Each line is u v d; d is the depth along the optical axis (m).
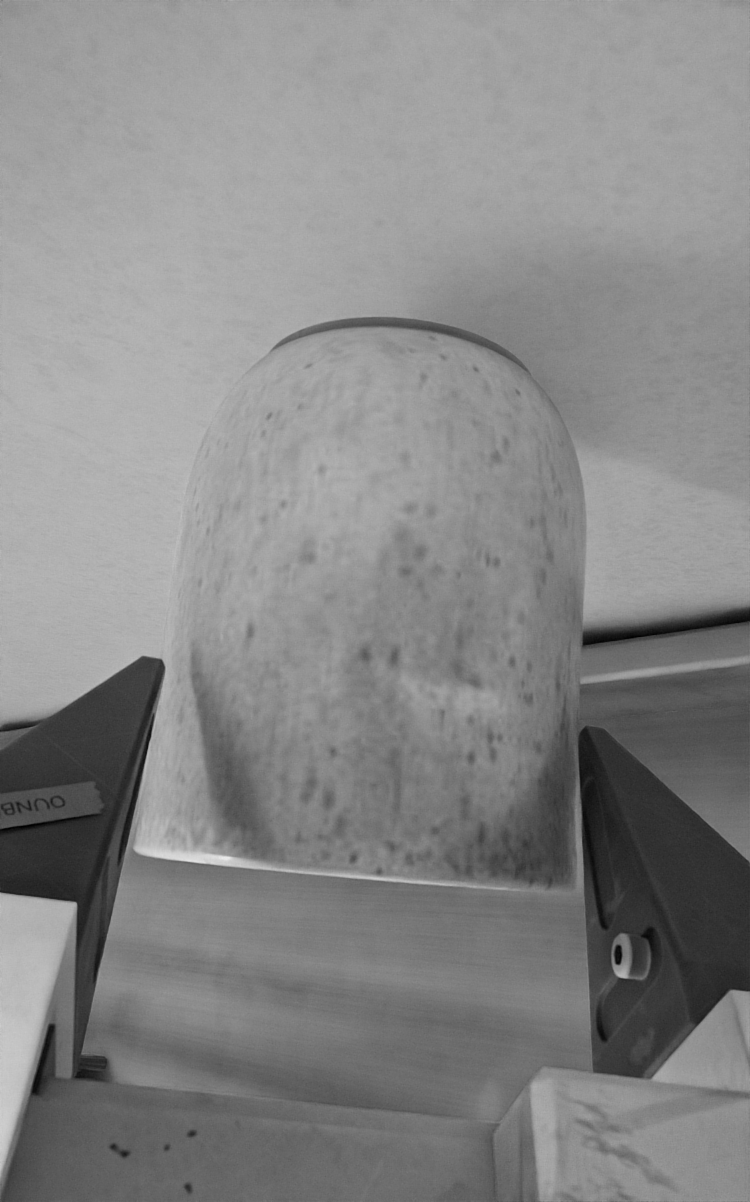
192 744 0.161
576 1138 0.085
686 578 0.353
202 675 0.164
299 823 0.149
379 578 0.158
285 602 0.159
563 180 0.189
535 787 0.162
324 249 0.215
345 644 0.155
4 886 0.112
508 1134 0.093
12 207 0.214
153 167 0.198
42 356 0.267
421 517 0.162
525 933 0.421
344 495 0.162
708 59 0.162
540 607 0.169
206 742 0.159
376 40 0.165
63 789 0.128
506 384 0.178
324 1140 0.094
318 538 0.161
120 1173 0.088
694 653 0.358
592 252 0.206
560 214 0.197
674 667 0.362
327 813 0.149
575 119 0.176
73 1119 0.091
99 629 0.490
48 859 0.117
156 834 0.162
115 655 0.530
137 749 0.141
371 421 0.166
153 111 0.185
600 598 0.379
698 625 0.394
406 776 0.151
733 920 0.133
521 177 0.190
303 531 0.162
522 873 0.156
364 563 0.159
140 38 0.170
